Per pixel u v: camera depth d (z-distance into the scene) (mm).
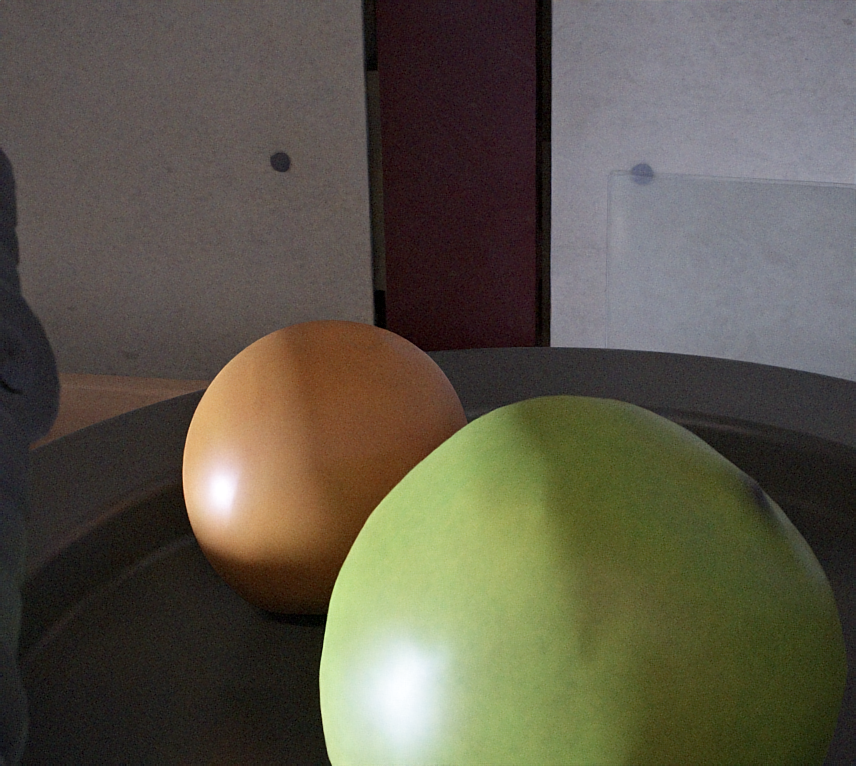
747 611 223
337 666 242
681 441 241
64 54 834
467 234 832
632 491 228
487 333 850
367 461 304
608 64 789
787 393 380
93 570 340
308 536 305
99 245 869
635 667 219
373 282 853
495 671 222
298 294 860
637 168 804
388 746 233
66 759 295
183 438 368
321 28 806
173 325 879
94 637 328
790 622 227
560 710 220
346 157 828
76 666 320
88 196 860
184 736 300
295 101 822
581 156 808
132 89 834
